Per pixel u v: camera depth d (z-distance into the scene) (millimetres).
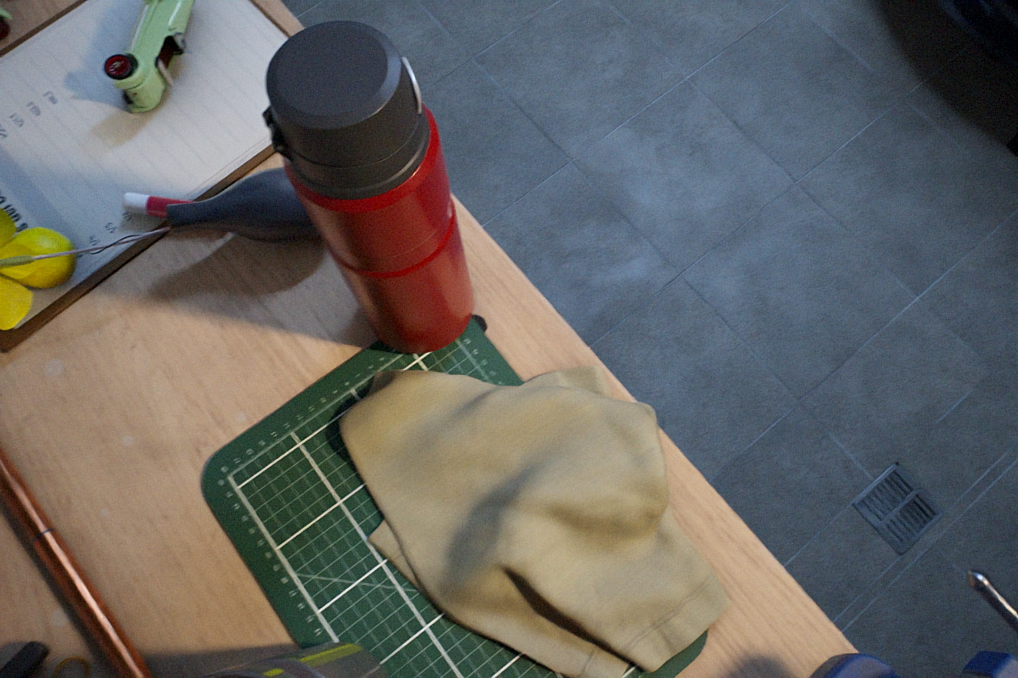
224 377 549
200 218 536
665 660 485
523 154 1614
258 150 603
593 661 485
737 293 1519
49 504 521
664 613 487
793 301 1514
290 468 526
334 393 543
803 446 1424
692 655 490
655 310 1507
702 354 1479
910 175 1603
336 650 426
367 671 426
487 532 488
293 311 565
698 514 521
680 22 1722
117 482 526
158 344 556
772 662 492
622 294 1517
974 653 1314
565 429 508
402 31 1710
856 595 1343
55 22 639
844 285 1525
